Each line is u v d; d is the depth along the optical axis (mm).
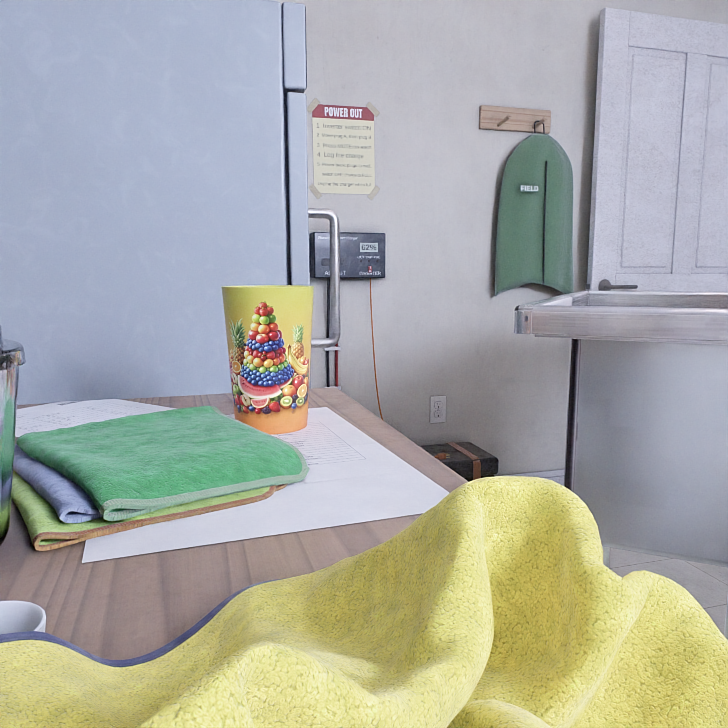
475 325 2630
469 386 2662
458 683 144
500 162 2559
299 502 377
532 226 2513
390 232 2466
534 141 2479
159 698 196
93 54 738
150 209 780
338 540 325
